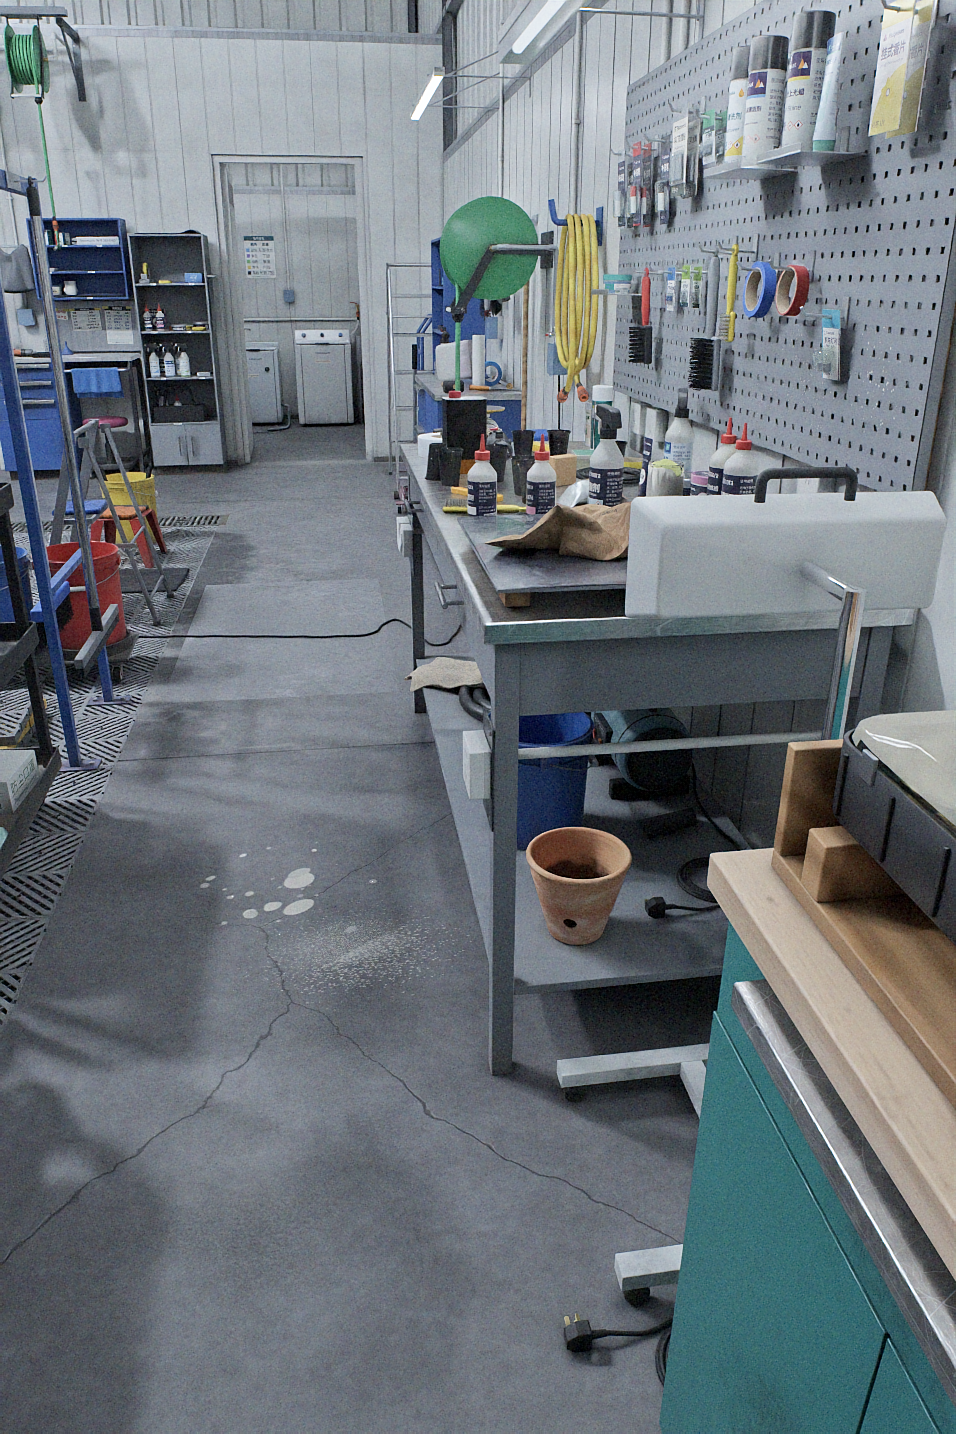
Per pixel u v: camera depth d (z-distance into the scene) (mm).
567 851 1964
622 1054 1795
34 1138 1702
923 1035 641
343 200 9929
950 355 1474
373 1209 1580
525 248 3785
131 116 6907
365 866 2518
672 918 1979
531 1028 1973
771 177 1918
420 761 3070
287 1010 2017
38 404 7160
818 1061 690
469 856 2190
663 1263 1405
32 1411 1277
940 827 649
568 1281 1465
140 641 4080
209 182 7150
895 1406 632
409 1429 1267
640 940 1912
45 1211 1566
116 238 6969
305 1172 1646
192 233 6939
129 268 7199
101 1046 1914
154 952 2187
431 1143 1705
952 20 1333
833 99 1548
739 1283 903
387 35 6946
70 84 6772
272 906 2351
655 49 2656
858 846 763
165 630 4205
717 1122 942
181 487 7128
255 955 2181
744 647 1581
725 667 1590
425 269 7612
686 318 2427
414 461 2793
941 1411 578
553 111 3846
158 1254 1499
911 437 1509
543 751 1657
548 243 4036
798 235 1825
